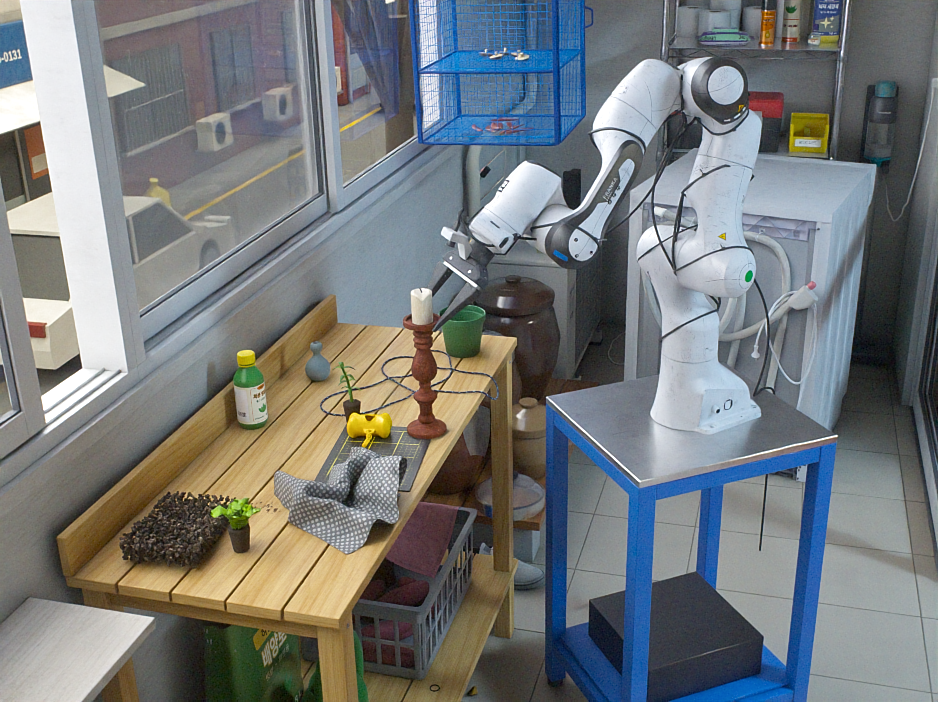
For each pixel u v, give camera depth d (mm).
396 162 3200
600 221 2040
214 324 2232
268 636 2193
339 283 2807
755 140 2125
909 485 3519
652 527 2132
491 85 4037
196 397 2158
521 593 3045
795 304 3289
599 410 2354
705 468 2129
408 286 3330
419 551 2709
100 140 1813
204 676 2289
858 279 3804
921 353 3903
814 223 3234
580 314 4260
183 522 1833
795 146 3992
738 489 3522
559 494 2485
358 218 2894
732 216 2127
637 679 2262
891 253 4396
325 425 2215
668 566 3145
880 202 4334
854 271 3704
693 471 2120
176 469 2036
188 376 2121
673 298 2207
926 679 2687
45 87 1778
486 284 2049
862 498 3455
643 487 2091
